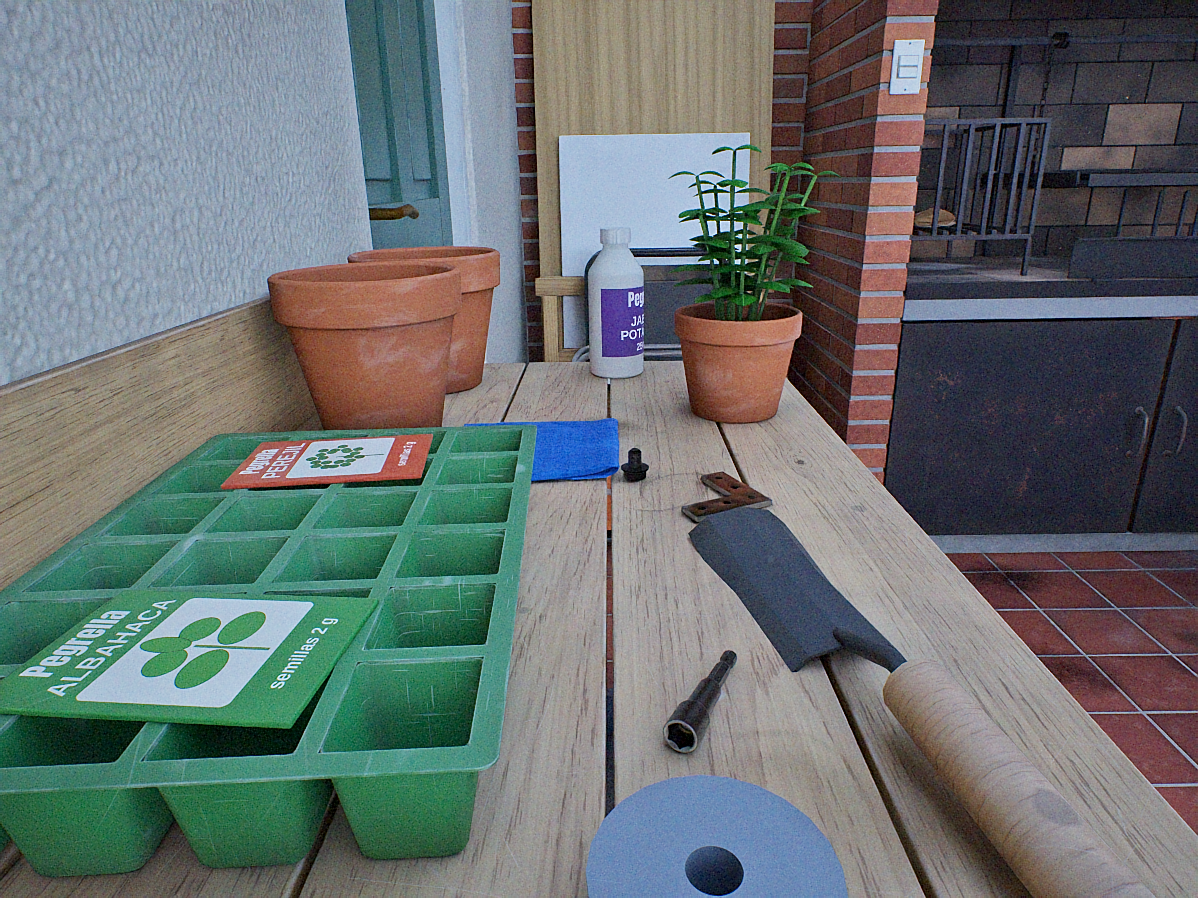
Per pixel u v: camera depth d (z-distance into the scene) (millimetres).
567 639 369
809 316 2477
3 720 243
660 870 212
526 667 348
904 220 1904
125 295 474
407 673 273
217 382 559
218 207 589
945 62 2344
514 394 817
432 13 1544
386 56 1231
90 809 231
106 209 458
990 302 1971
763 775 284
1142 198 2475
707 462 597
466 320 773
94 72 448
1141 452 2117
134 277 484
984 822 240
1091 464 2129
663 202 2411
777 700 324
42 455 386
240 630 285
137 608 301
